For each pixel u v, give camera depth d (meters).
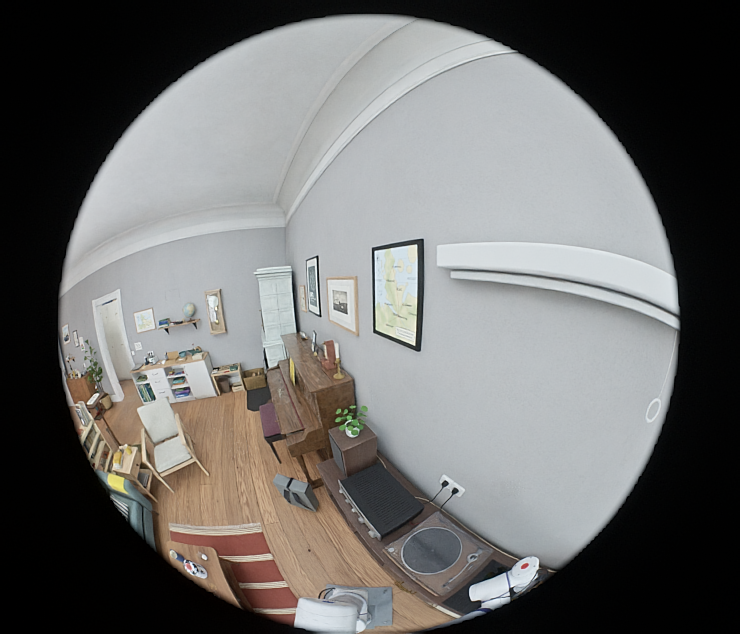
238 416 2.322
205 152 0.828
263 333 2.927
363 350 1.229
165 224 1.731
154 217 1.372
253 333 3.277
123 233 0.993
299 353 1.823
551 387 0.348
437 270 0.658
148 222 1.359
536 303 0.380
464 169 0.447
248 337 3.233
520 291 0.416
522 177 0.303
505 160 0.320
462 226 0.529
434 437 0.776
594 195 0.138
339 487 0.915
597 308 0.222
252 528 0.779
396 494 0.764
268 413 1.839
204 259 2.459
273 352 2.590
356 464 0.988
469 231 0.513
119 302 1.353
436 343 0.718
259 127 0.837
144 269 1.690
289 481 1.094
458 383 0.646
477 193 0.445
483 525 0.469
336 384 1.302
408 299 0.794
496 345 0.505
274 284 2.442
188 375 2.307
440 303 0.674
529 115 0.155
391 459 1.147
